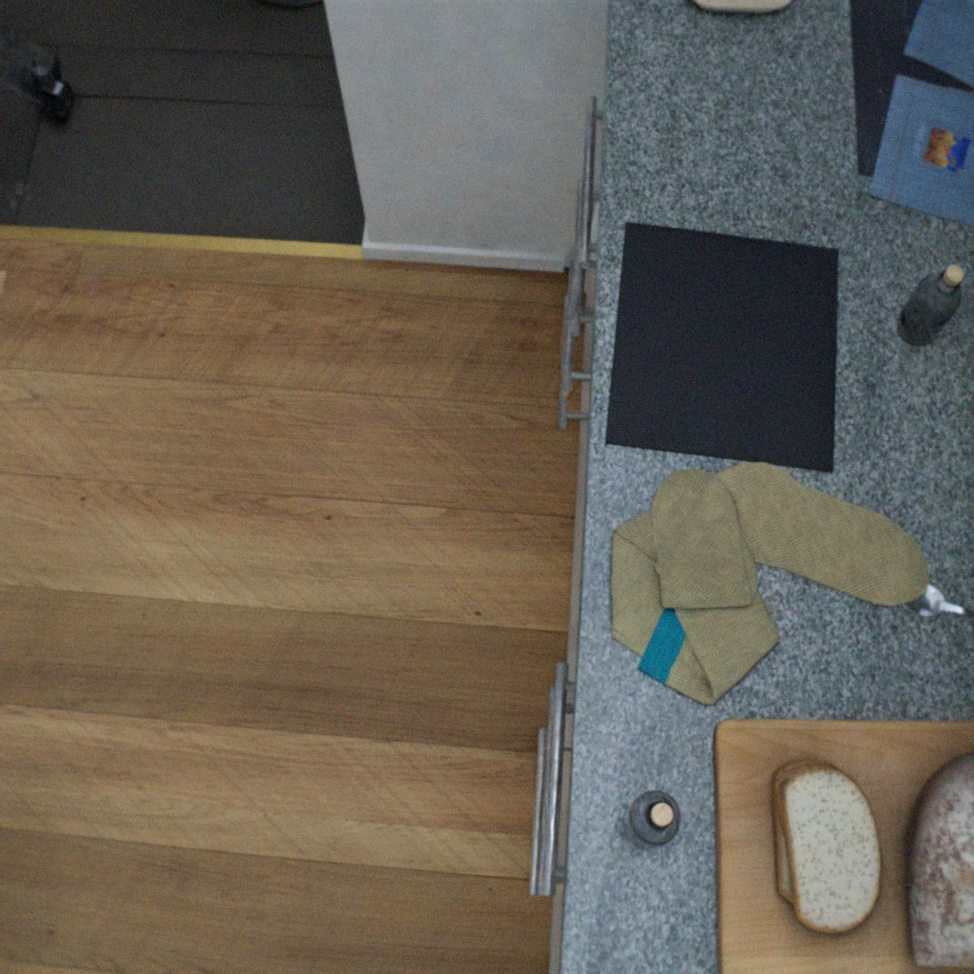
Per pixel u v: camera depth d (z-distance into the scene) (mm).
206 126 2198
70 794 1816
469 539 1946
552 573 1928
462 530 1951
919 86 1127
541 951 1745
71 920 1756
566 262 2087
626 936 889
